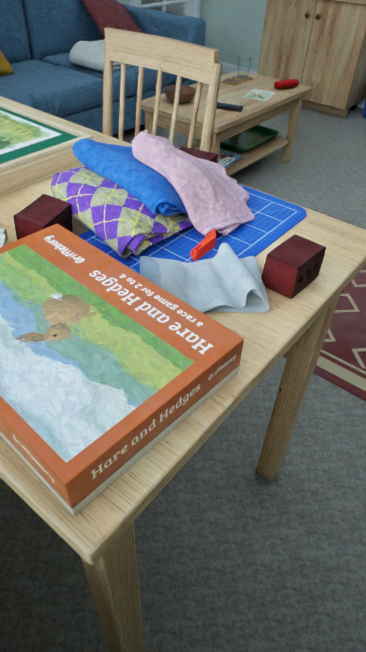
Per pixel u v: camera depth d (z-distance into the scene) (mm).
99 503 394
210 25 4163
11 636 940
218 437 1318
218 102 2205
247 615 986
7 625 955
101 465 376
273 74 3616
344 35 3167
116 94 2656
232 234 732
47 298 511
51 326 478
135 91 2763
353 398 1447
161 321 490
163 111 2143
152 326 484
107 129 1409
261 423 1361
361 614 996
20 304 502
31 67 2616
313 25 3256
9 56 2728
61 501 390
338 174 2721
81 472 357
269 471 1194
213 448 1291
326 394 1454
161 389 421
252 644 947
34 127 931
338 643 954
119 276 547
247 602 1005
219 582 1032
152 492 413
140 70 1267
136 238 639
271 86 2516
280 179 2636
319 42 3289
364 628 977
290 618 985
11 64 2669
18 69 2580
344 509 1172
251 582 1035
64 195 701
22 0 2674
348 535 1123
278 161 2830
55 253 578
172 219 705
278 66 3559
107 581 524
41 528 1106
